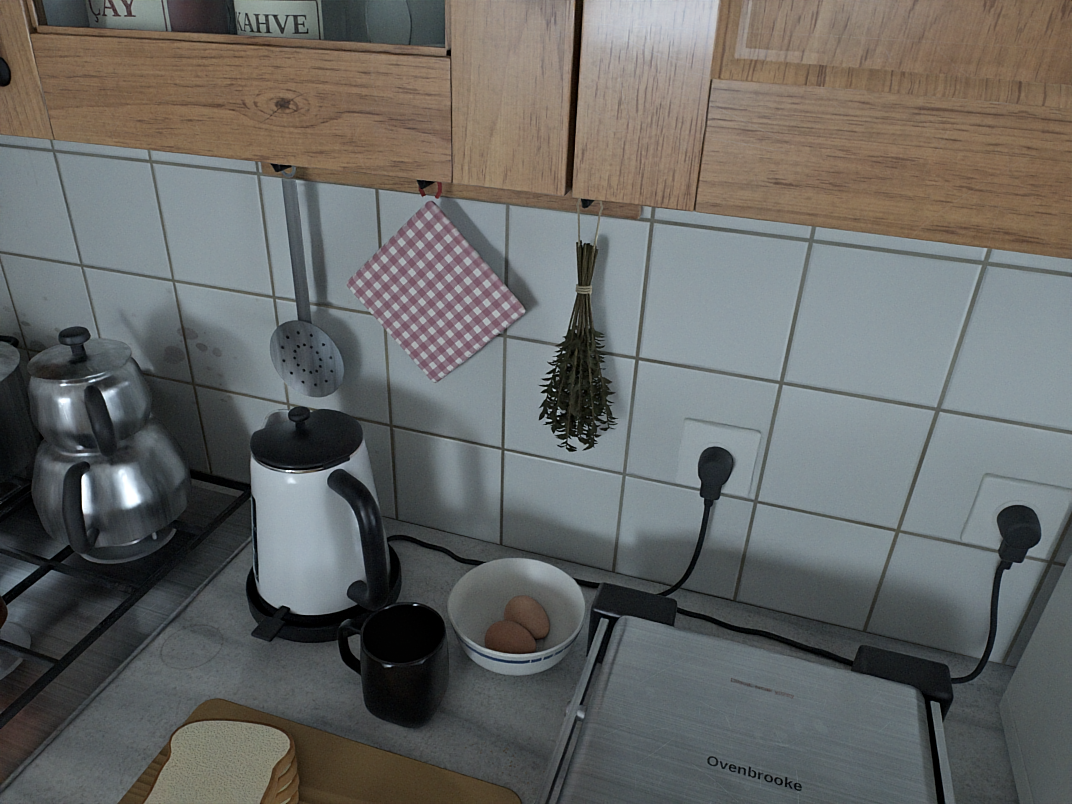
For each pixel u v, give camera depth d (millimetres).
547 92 429
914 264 713
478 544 1033
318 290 938
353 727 782
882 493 827
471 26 425
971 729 799
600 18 403
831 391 794
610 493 938
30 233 1045
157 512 941
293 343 940
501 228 827
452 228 801
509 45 424
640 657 732
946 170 385
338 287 926
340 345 965
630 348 843
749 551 913
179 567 964
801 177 408
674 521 927
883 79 378
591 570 996
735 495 885
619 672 716
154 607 904
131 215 976
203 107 501
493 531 1025
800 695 698
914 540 840
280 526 826
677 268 786
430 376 892
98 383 870
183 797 635
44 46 518
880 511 837
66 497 842
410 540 1029
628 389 866
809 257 740
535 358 886
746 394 825
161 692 810
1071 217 376
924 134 381
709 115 408
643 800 606
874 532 851
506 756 759
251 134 499
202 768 659
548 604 908
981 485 781
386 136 471
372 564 799
